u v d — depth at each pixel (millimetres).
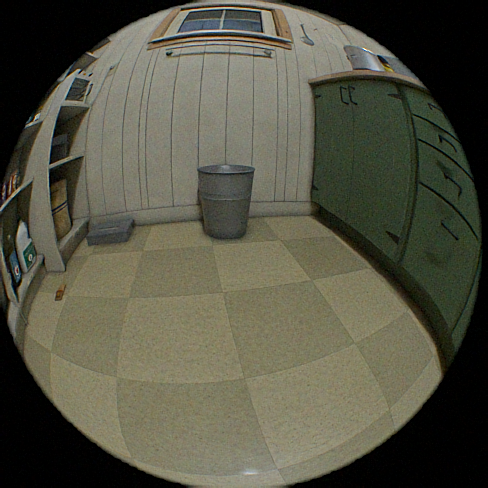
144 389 323
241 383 374
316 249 900
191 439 221
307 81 868
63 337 361
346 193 871
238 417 291
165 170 1004
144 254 831
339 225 1098
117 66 547
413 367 269
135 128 849
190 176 1050
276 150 1070
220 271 749
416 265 472
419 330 394
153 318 531
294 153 1094
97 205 983
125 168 940
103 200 982
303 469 93
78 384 239
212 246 906
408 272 531
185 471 97
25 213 442
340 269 761
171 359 418
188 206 1113
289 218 1219
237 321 546
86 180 892
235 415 296
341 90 620
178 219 1134
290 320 546
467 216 143
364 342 438
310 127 1029
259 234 1018
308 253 869
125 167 937
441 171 263
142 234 999
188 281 691
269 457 173
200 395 338
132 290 626
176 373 384
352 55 436
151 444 170
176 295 626
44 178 442
